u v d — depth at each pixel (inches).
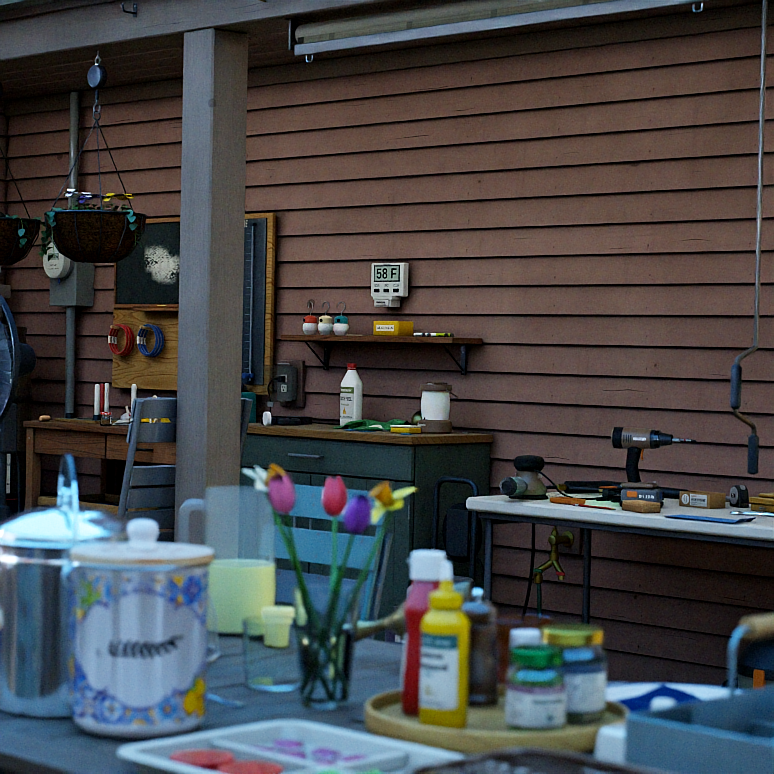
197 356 225.34
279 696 101.32
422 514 262.86
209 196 223.89
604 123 258.19
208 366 224.37
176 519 228.10
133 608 88.52
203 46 224.50
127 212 239.30
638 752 73.42
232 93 225.62
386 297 283.30
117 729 88.79
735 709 73.37
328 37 212.07
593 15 185.55
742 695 79.38
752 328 241.94
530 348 267.78
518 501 233.70
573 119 262.10
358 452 268.16
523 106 268.06
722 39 245.08
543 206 265.96
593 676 88.97
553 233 264.77
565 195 263.47
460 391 276.60
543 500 236.07
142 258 325.07
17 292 354.68
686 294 249.07
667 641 251.18
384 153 287.83
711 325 246.36
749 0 238.16
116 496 327.36
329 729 87.25
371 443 266.55
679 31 248.46
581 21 256.00
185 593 89.49
